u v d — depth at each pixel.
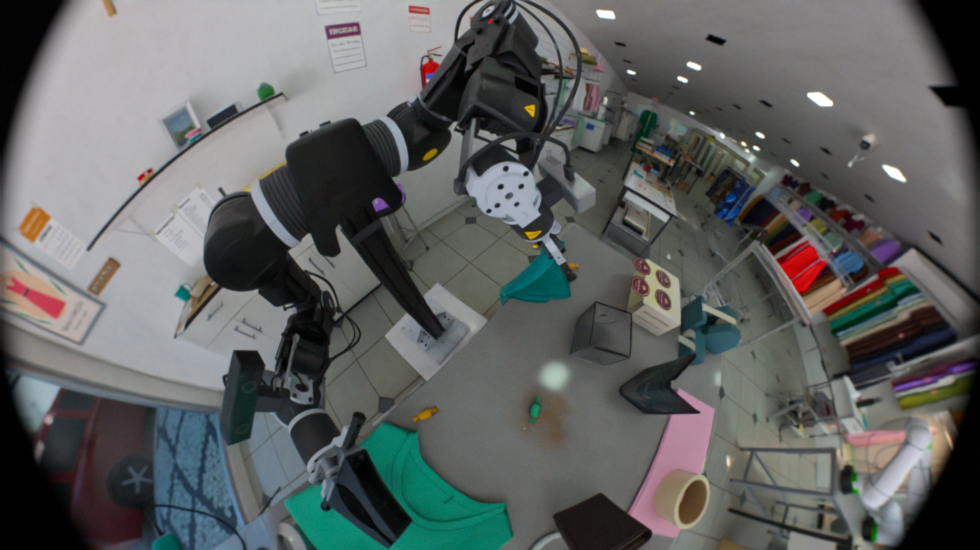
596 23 1.053
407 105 0.209
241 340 0.433
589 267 0.403
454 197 1.923
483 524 0.092
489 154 0.150
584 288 0.367
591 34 1.421
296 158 0.105
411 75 0.825
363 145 0.163
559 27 1.194
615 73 3.293
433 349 0.670
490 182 0.143
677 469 0.097
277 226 0.116
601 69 2.007
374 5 0.330
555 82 1.875
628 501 0.091
